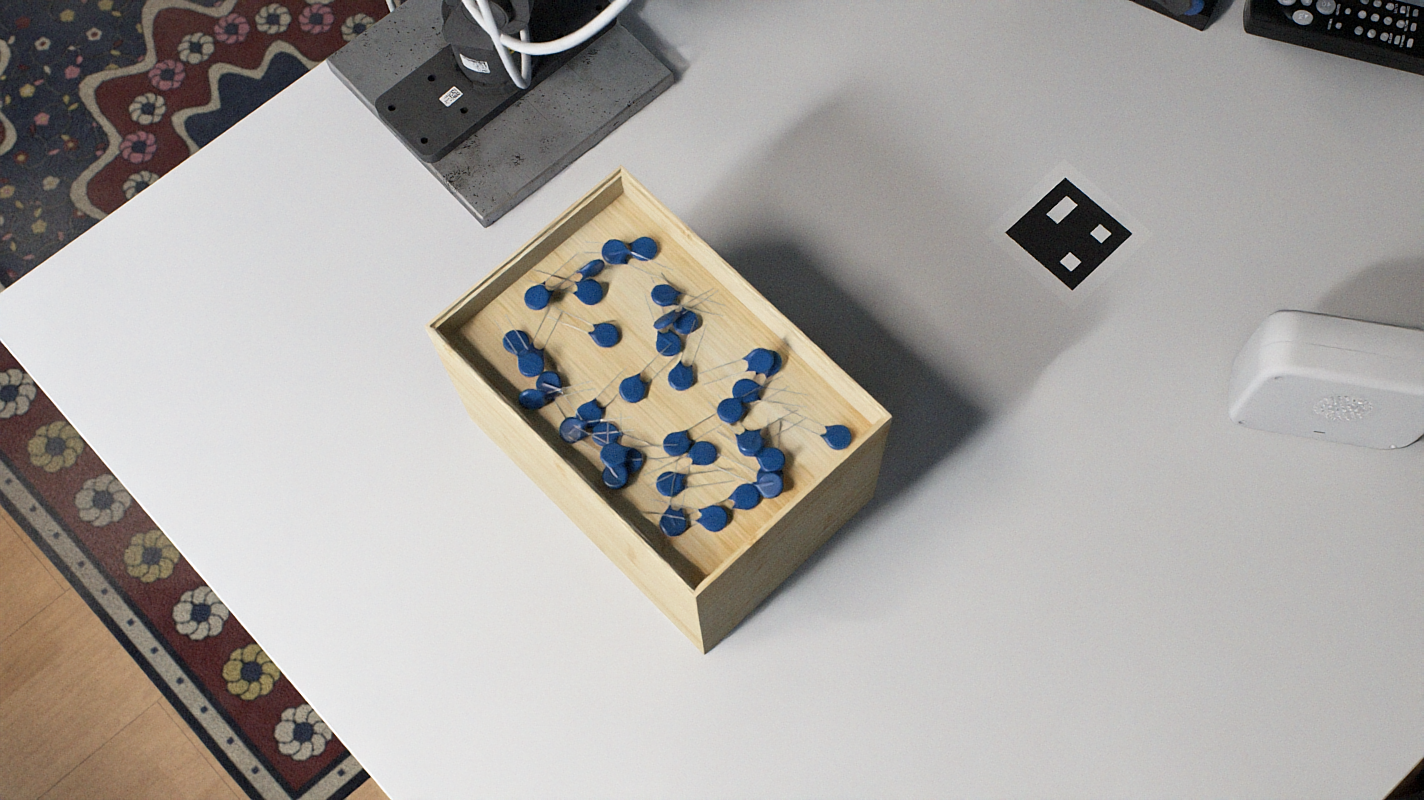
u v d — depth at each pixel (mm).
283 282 1064
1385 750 969
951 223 1086
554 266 929
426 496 1015
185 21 2006
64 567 1767
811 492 865
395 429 1030
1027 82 1124
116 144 1945
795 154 1102
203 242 1073
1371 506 1022
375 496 1015
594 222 939
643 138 1105
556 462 875
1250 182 1100
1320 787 961
